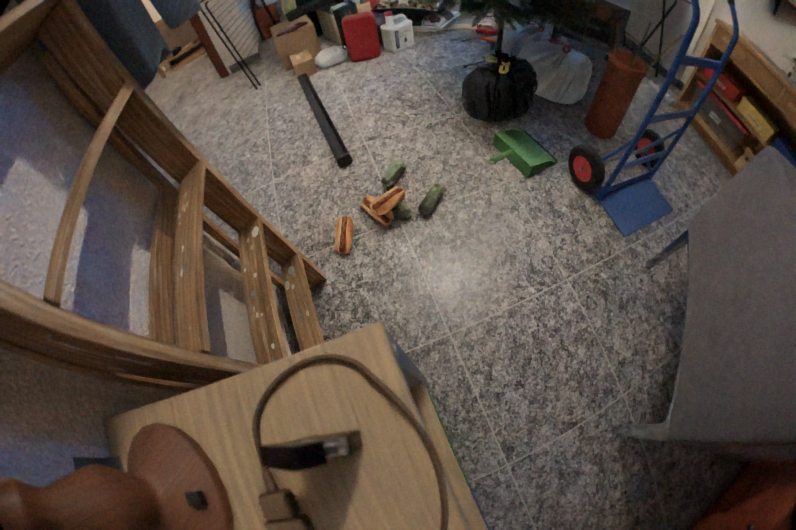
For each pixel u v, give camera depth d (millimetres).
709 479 625
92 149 182
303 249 1119
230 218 606
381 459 179
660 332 896
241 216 618
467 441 829
